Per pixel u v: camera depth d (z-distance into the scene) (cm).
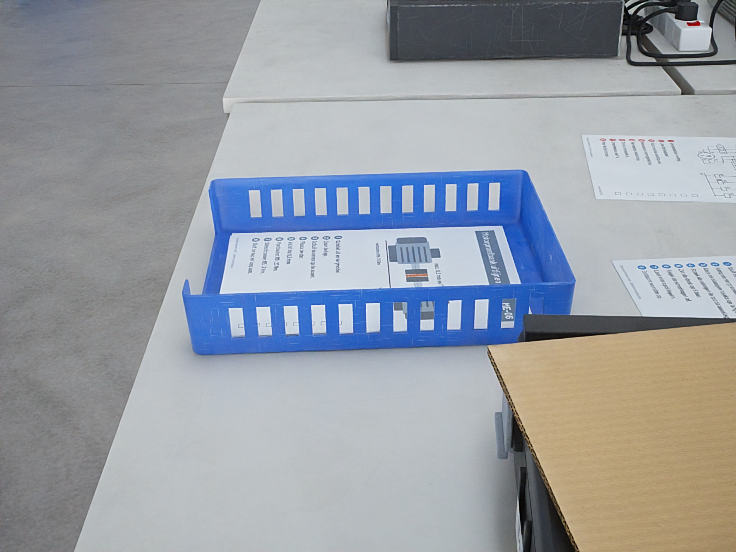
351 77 159.0
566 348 67.8
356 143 133.8
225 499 72.4
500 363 66.3
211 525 70.1
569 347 67.9
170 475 74.9
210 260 102.5
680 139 132.8
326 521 70.3
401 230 108.7
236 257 103.9
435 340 89.0
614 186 119.8
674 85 152.7
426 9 160.9
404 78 158.1
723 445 58.6
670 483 55.7
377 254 103.9
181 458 76.6
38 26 479.4
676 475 56.3
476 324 91.4
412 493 72.7
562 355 67.0
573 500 54.7
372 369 86.8
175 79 403.0
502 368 65.8
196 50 438.8
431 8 160.8
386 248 105.0
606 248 105.9
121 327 236.1
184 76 406.2
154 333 92.6
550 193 118.5
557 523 55.5
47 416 205.9
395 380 85.2
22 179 315.5
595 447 58.6
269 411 81.7
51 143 342.6
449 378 85.4
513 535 68.7
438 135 135.9
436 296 86.6
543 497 57.5
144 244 274.1
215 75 406.7
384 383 84.9
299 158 129.5
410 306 87.0
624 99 147.5
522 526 66.3
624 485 55.7
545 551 54.0
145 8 506.8
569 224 111.1
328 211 109.7
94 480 188.1
